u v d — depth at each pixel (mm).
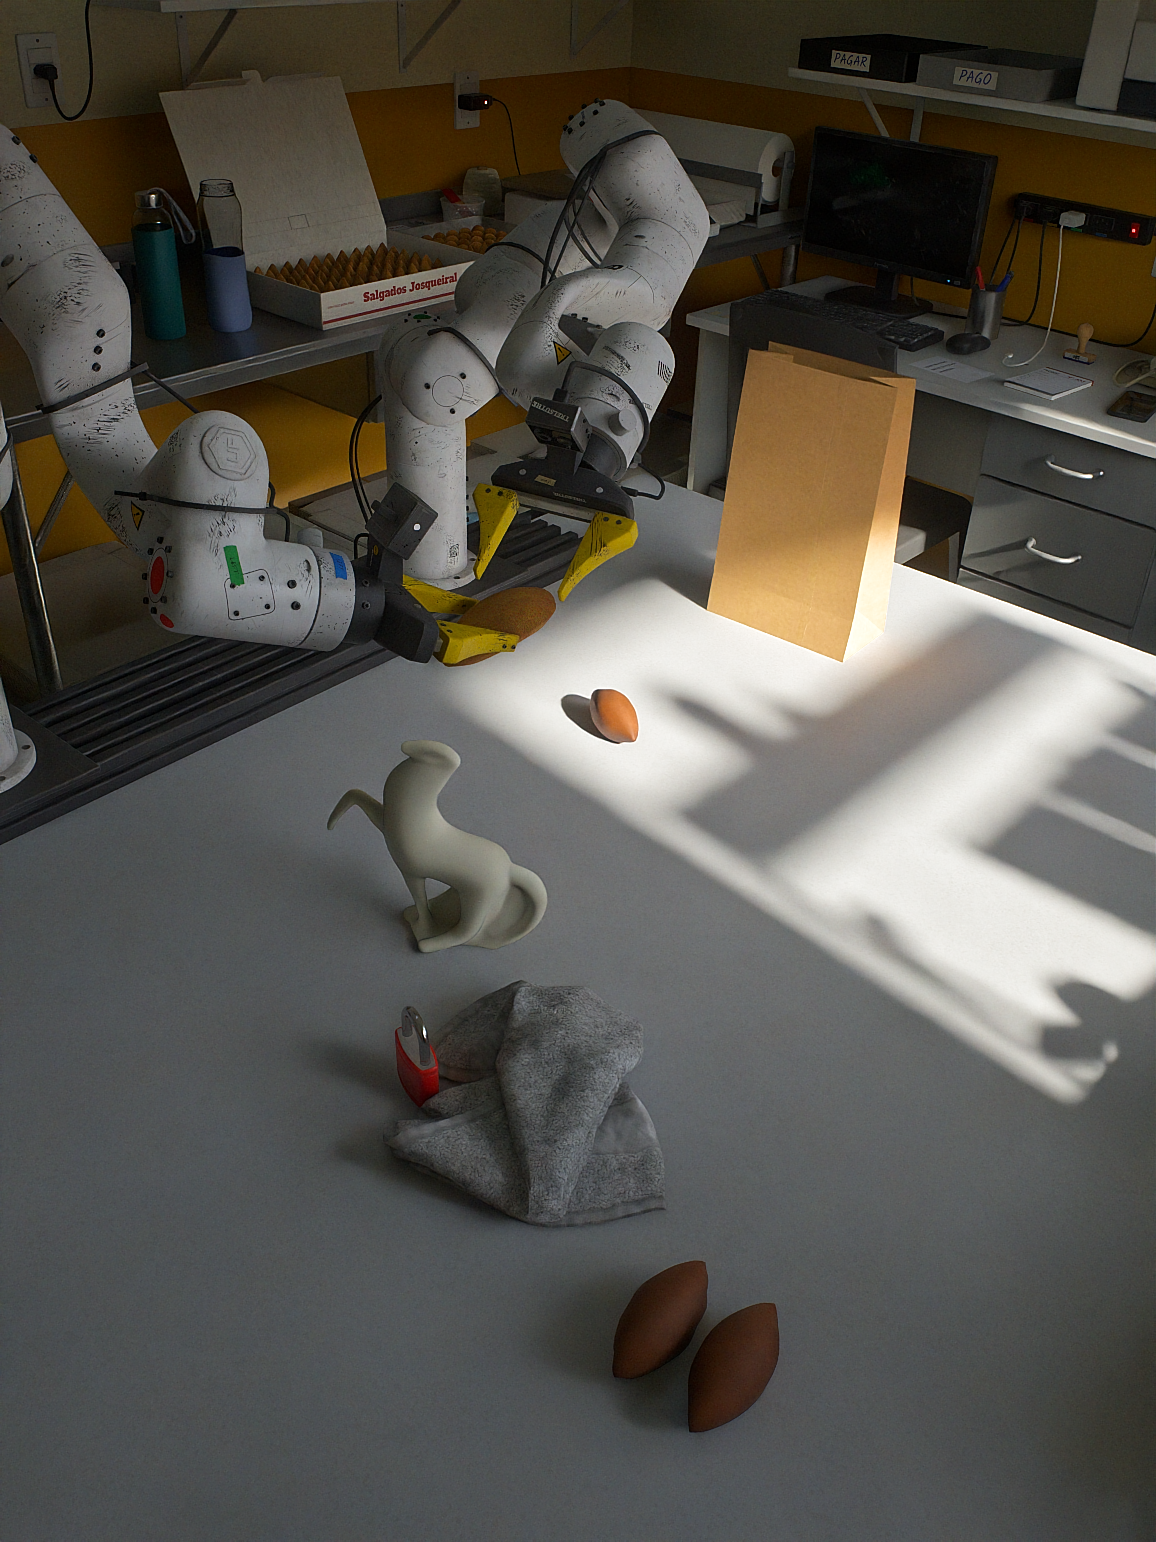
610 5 3248
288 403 3023
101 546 2708
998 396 2496
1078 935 1209
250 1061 1045
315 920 1187
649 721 1485
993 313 2777
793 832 1323
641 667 1584
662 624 1676
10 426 1881
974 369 2629
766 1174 973
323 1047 1060
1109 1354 859
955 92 2521
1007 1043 1092
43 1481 764
